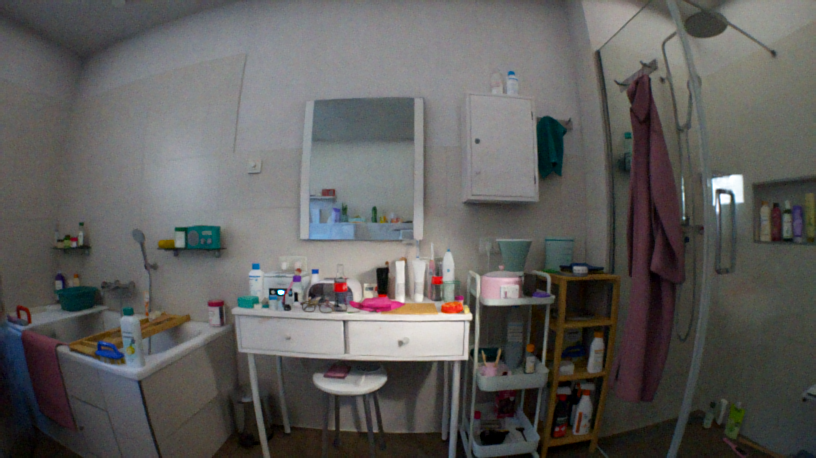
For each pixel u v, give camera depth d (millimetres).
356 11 1536
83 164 1512
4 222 988
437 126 1573
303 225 1539
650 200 973
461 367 1614
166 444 910
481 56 1562
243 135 1552
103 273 1548
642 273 971
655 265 921
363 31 1543
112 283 1467
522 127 1406
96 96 1493
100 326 1474
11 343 816
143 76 1513
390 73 1557
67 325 1412
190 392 1139
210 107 1530
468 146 1405
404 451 1445
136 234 1395
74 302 1284
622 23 1369
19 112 976
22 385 826
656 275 991
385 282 1449
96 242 1539
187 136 1533
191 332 1451
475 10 1549
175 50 1513
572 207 1594
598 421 1290
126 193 1534
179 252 1558
